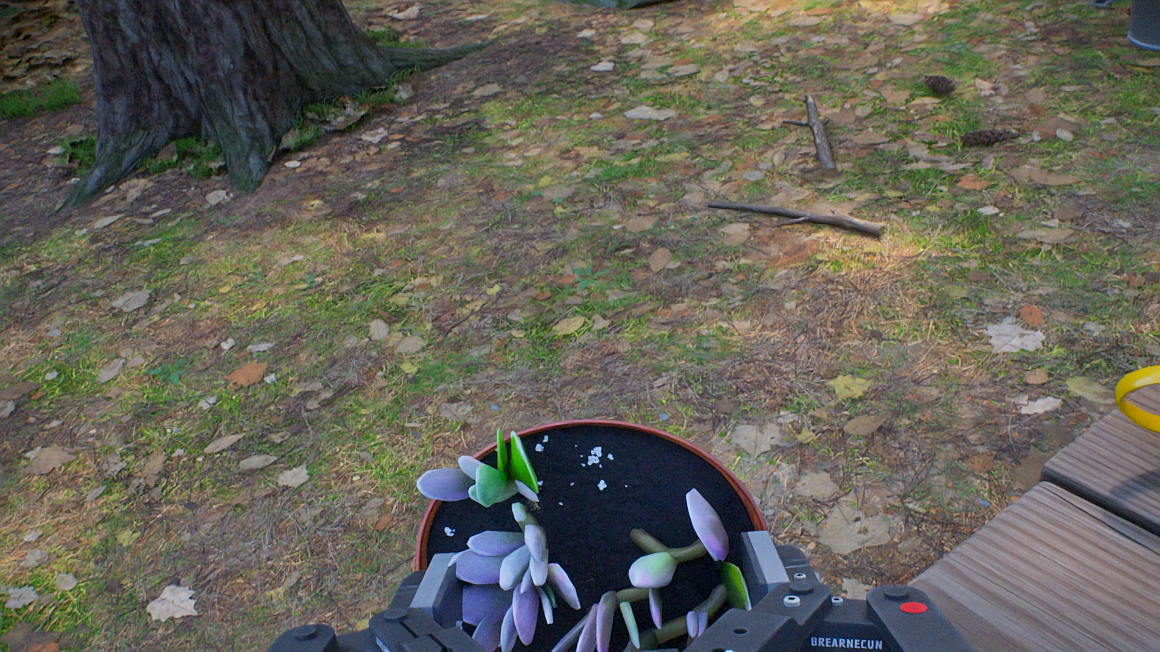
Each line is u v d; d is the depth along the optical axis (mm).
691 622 253
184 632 1368
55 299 2162
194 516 1550
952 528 1296
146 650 1353
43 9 3871
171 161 2609
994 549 469
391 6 3352
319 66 2662
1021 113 2109
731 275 1817
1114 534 464
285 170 2477
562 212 2092
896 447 1424
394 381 1736
